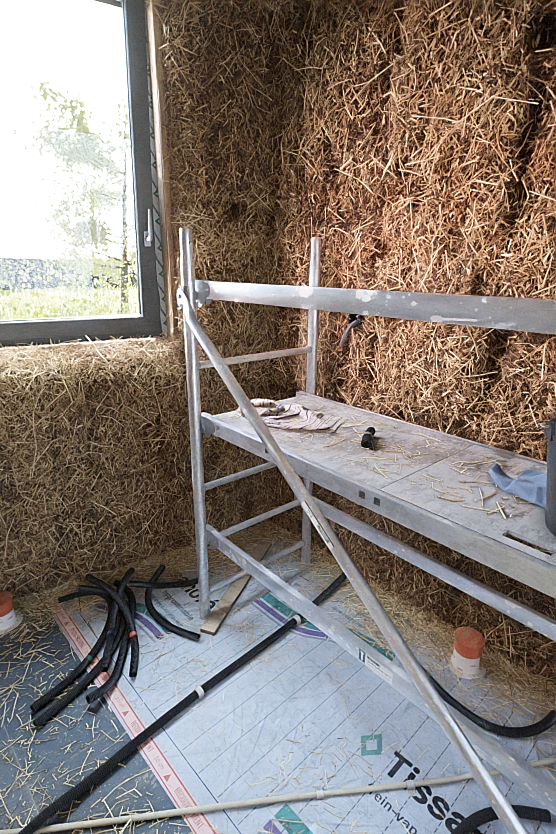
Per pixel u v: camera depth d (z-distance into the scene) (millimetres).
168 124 2045
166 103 2011
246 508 2814
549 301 838
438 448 1559
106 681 1764
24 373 1914
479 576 1872
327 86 1947
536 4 1352
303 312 2403
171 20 1931
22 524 2093
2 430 1938
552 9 1328
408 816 1372
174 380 2219
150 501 2378
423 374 1870
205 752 1547
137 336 2305
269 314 2464
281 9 2056
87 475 2197
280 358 2474
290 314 2422
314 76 1976
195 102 2015
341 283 2092
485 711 1702
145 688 1777
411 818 1368
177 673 1846
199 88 2010
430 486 1287
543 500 1175
